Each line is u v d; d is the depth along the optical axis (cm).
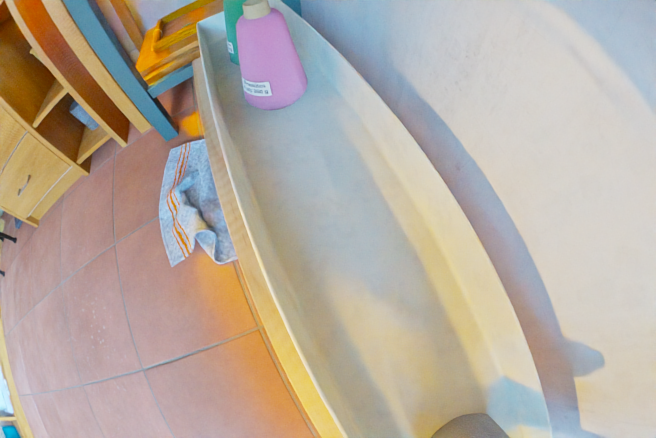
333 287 26.9
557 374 22.2
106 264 48.1
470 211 34.0
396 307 26.1
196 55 51.0
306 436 37.2
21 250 49.1
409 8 23.2
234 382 40.7
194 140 58.8
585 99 10.8
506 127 21.1
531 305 26.5
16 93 17.9
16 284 43.8
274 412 38.9
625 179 9.8
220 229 50.0
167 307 45.2
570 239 17.9
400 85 35.6
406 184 30.2
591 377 15.4
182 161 56.3
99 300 45.0
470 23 17.3
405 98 36.3
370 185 30.7
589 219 14.9
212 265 48.2
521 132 19.5
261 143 33.1
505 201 26.1
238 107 35.7
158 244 49.8
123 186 55.3
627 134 8.2
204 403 38.8
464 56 21.0
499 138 22.8
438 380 23.2
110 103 52.0
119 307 44.7
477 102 23.3
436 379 23.3
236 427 37.4
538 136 17.6
